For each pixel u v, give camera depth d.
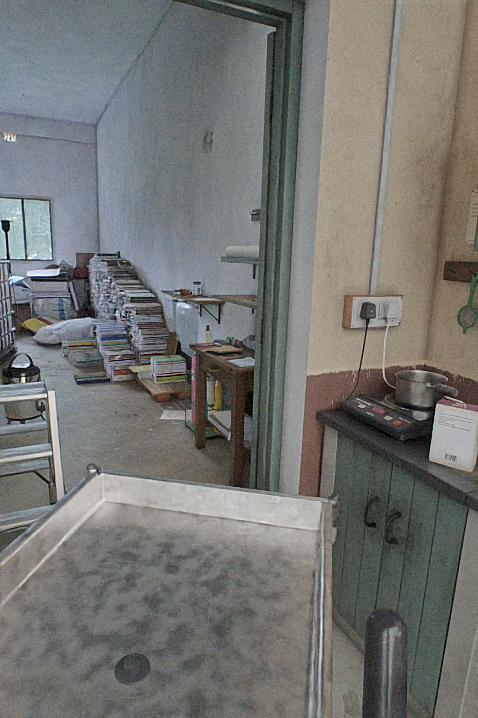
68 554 0.977
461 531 1.137
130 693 0.671
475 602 1.107
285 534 1.072
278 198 1.589
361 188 1.518
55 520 0.980
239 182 3.217
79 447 3.146
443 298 1.716
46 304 7.692
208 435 3.355
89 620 0.803
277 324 1.659
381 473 1.390
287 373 1.705
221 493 1.120
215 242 3.688
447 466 1.216
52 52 5.413
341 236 1.525
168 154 4.652
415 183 1.609
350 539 1.552
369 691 0.314
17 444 3.162
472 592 1.113
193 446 3.219
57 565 0.942
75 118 8.139
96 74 6.069
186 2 1.386
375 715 0.305
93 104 7.331
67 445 3.172
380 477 1.395
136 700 0.661
